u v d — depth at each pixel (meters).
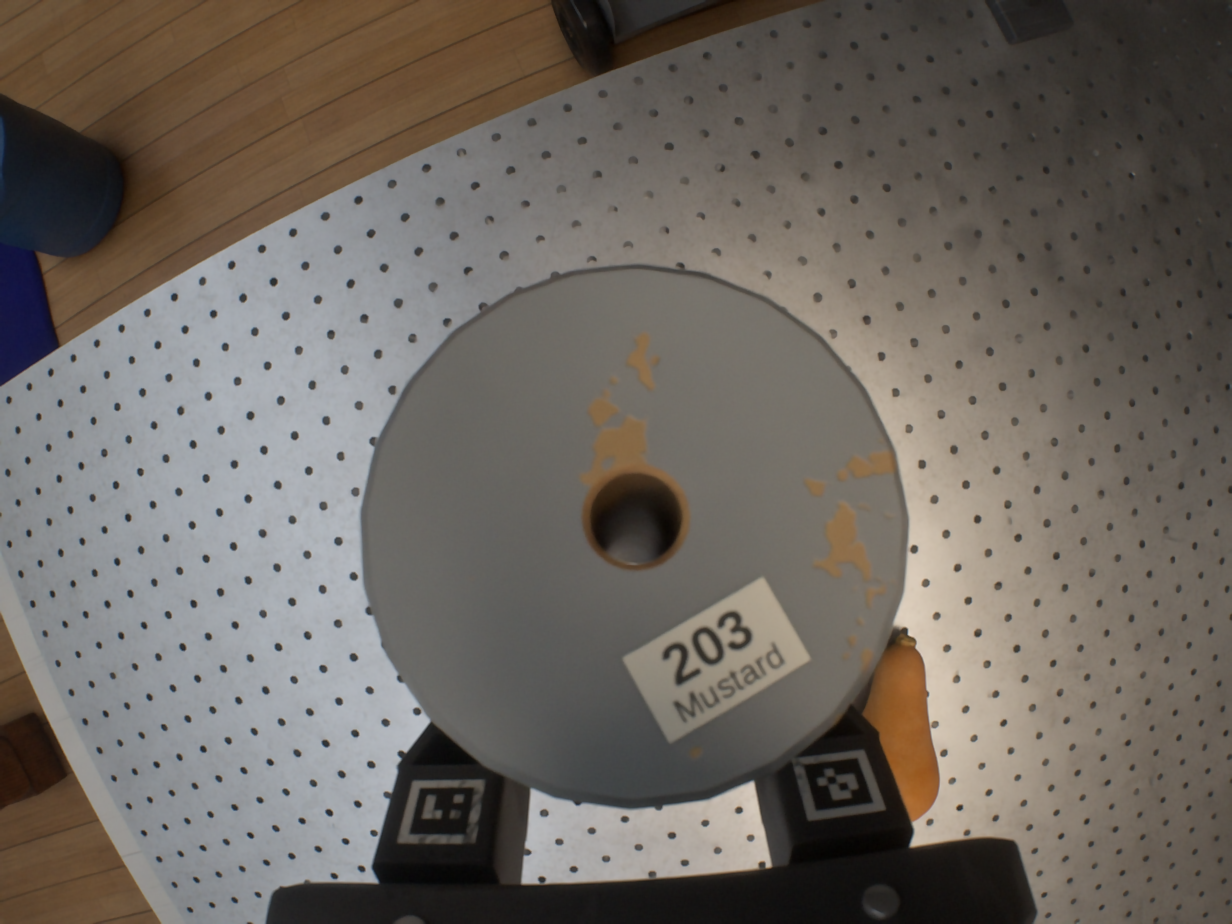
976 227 0.427
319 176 1.219
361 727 0.450
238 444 0.440
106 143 1.216
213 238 1.226
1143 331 0.430
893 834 0.107
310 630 0.446
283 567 0.444
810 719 0.089
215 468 0.441
